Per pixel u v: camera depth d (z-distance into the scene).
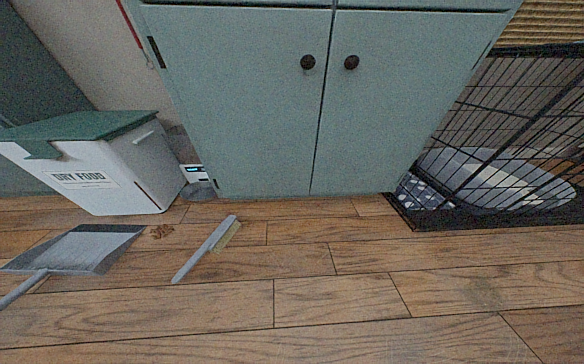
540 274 0.532
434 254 0.585
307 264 0.553
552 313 0.449
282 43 0.344
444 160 0.842
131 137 0.575
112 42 0.635
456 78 0.412
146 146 0.639
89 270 0.530
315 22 0.325
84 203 0.642
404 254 0.584
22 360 0.373
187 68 0.365
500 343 0.400
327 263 0.556
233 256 0.574
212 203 0.787
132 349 0.388
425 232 0.660
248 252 0.586
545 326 0.427
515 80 0.819
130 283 0.502
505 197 0.664
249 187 0.646
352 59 0.351
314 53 0.359
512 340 0.405
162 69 0.379
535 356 0.383
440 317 0.440
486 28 0.347
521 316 0.443
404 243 0.620
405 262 0.561
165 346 0.392
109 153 0.505
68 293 0.480
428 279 0.517
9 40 0.540
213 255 0.576
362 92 0.422
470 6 0.322
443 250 0.598
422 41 0.356
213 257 0.571
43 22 0.588
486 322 0.433
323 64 0.375
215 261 0.559
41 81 0.609
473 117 0.948
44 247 0.581
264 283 0.505
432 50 0.368
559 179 0.731
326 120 0.470
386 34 0.344
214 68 0.368
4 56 0.529
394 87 0.418
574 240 0.635
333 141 0.520
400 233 0.656
